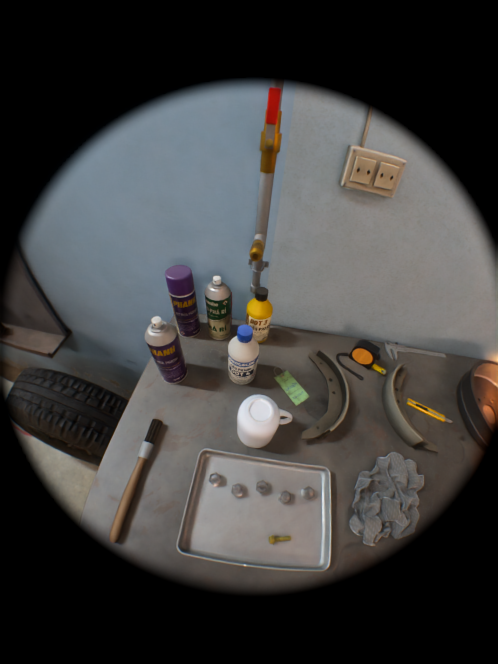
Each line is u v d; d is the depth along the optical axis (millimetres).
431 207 404
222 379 565
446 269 495
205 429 481
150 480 404
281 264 559
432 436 501
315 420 515
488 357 689
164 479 409
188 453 446
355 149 336
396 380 572
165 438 460
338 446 478
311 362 623
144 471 413
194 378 560
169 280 501
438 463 457
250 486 412
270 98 278
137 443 447
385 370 613
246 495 401
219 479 399
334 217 458
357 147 334
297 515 384
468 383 537
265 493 406
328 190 420
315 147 368
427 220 425
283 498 383
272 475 428
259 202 422
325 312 655
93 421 678
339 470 445
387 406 530
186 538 345
